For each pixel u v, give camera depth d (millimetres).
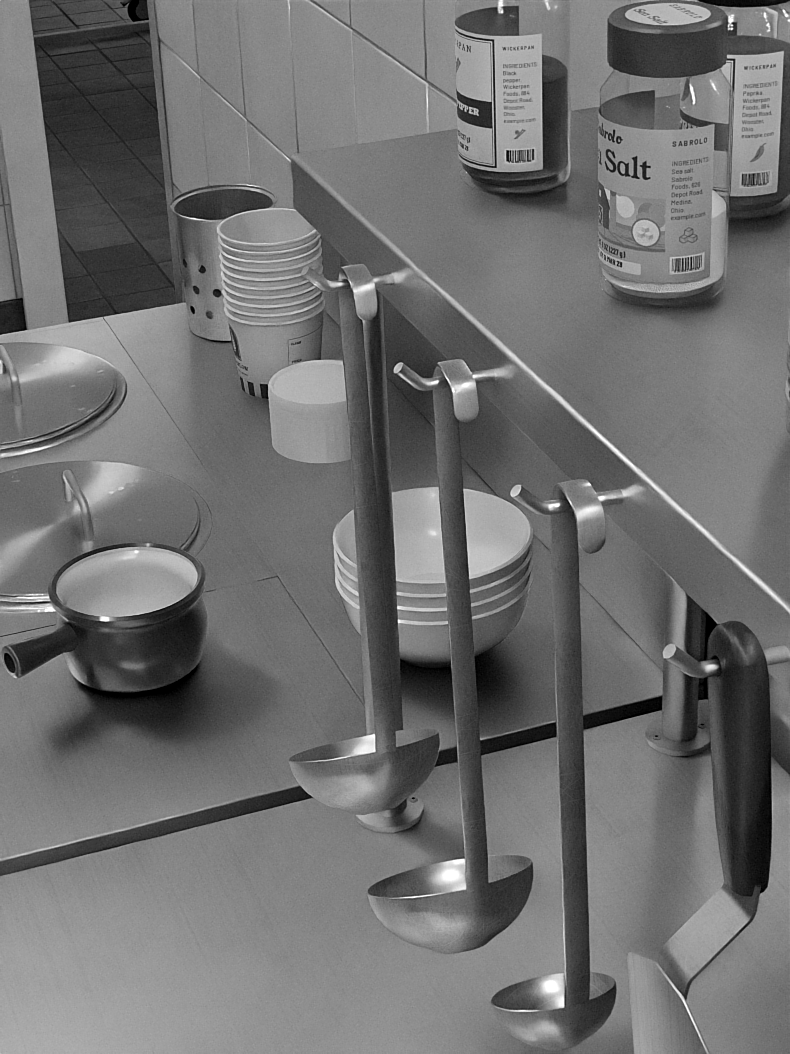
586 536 850
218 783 1464
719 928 799
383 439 1283
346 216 1144
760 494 825
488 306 1006
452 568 1015
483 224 1106
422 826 1410
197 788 1460
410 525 1637
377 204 1140
